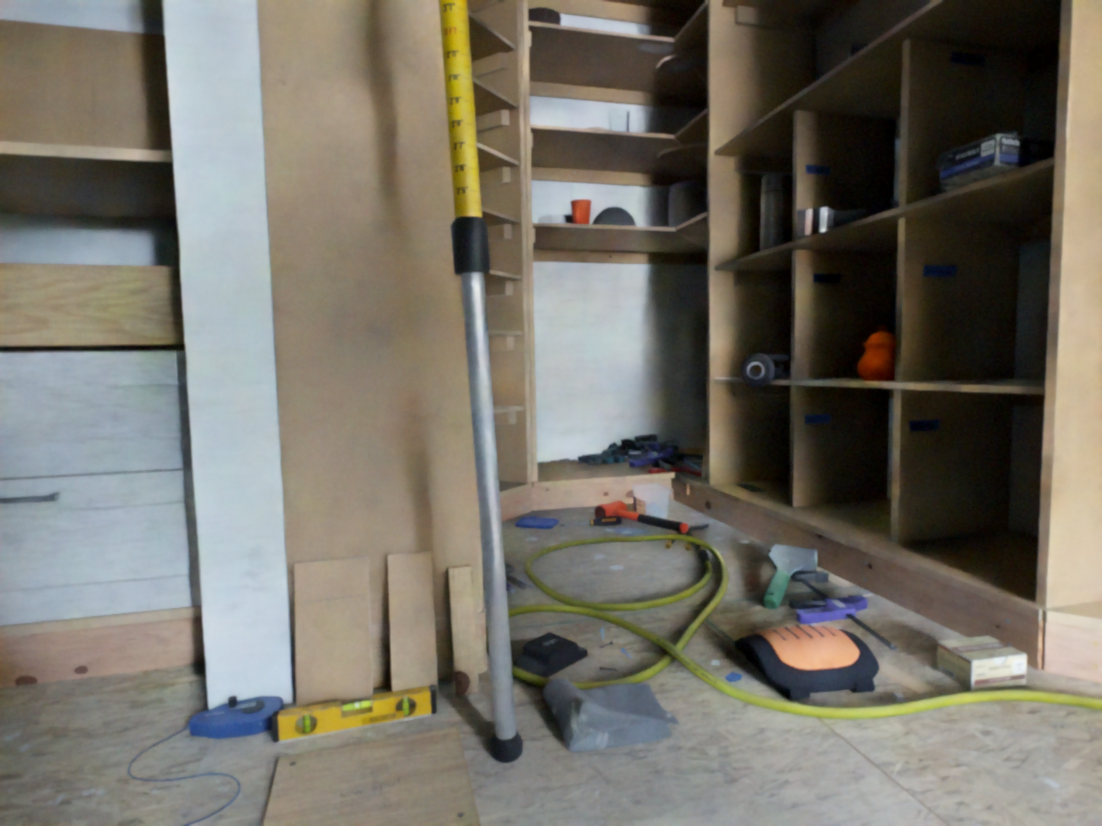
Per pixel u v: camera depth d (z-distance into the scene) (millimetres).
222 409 920
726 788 759
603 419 2732
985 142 1052
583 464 2605
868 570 1394
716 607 1323
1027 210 1307
